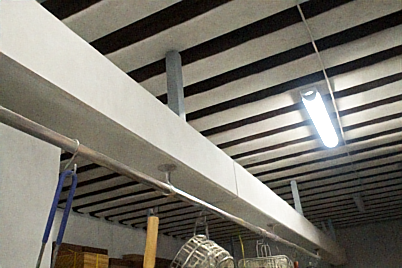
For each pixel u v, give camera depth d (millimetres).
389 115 1858
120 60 1250
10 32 527
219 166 1147
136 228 3585
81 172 2181
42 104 620
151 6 1043
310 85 1492
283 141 1971
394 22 1213
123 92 758
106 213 3024
